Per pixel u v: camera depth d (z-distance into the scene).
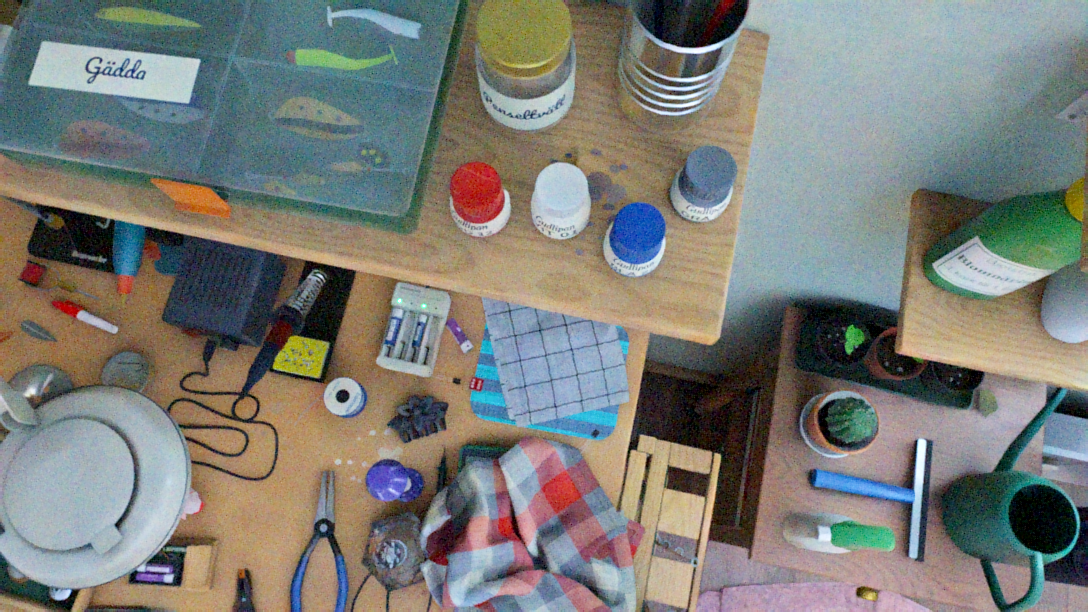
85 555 0.699
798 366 1.021
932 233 0.688
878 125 0.619
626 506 0.983
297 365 1.005
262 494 0.981
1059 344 0.663
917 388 1.033
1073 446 1.230
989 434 1.021
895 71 0.549
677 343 1.492
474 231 0.479
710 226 0.499
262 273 0.978
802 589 1.649
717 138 0.514
